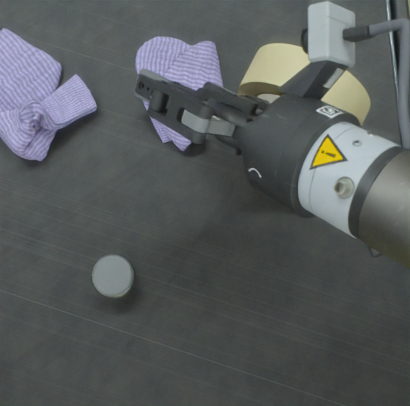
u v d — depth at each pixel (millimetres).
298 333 576
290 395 566
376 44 627
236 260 588
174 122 426
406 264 364
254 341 575
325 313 579
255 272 586
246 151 422
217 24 630
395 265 587
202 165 604
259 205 597
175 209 596
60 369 570
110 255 561
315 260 588
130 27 630
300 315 579
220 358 572
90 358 572
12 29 629
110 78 620
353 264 587
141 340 575
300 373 570
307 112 404
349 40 414
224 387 567
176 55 615
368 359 572
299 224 594
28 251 589
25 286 583
